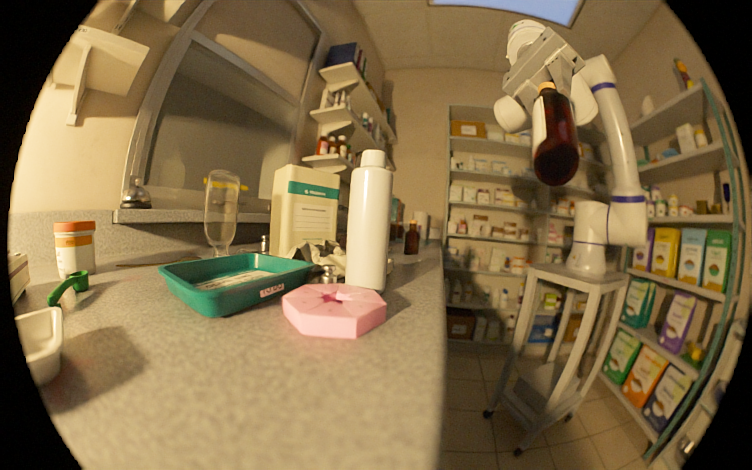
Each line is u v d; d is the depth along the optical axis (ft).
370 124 3.798
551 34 0.326
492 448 1.949
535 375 2.414
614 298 3.394
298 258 1.081
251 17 1.147
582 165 4.018
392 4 2.914
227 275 0.726
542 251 4.370
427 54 4.822
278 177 1.298
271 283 0.620
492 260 4.780
